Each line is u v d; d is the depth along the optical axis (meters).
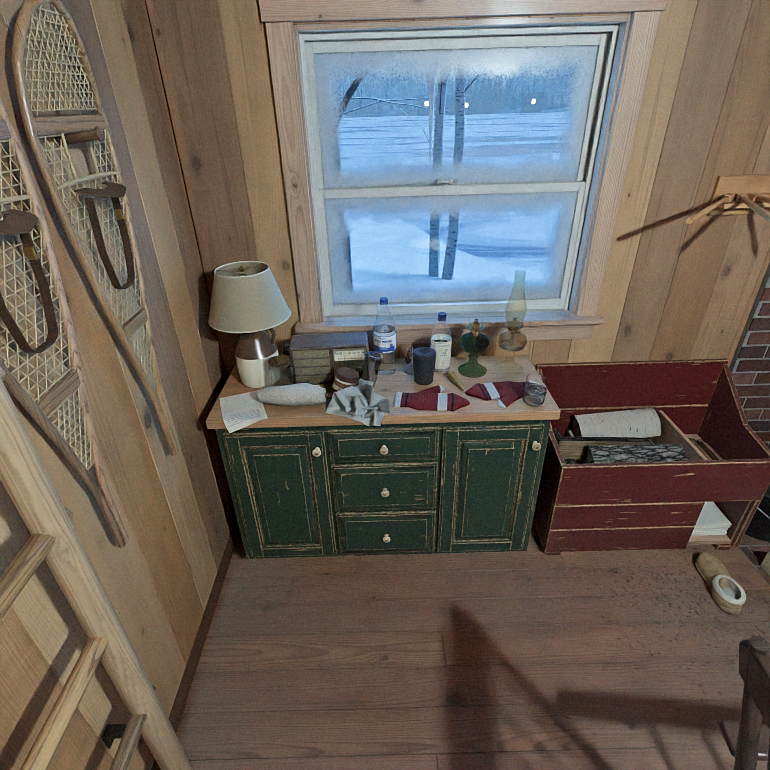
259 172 1.767
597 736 1.549
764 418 2.314
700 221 1.877
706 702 1.628
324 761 1.509
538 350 2.152
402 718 1.609
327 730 1.583
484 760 1.501
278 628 1.896
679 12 1.546
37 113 1.016
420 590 2.027
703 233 1.901
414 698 1.662
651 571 2.080
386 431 1.747
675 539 2.109
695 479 1.935
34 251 0.899
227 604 1.993
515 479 1.872
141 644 1.381
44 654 0.994
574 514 2.024
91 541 1.160
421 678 1.719
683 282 2.001
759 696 0.775
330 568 2.135
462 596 1.998
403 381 1.909
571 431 2.306
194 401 1.819
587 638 1.830
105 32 1.284
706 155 1.759
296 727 1.593
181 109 1.663
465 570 2.108
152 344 1.383
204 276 1.979
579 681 1.697
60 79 1.019
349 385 1.755
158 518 1.505
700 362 2.164
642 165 1.773
